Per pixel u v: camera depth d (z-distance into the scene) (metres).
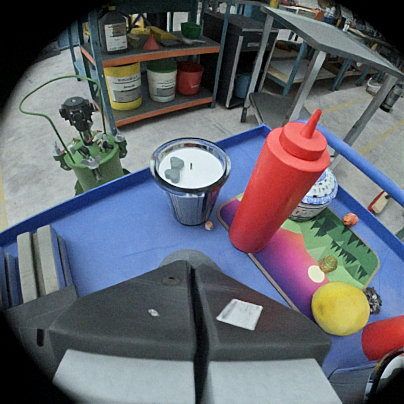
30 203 1.129
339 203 0.367
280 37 4.339
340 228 0.330
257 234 0.235
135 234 0.272
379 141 2.247
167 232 0.281
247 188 0.211
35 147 1.378
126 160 1.437
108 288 0.051
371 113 1.096
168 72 1.514
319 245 0.305
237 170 0.371
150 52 1.268
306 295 0.259
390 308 0.267
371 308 0.260
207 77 1.981
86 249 0.249
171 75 1.555
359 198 1.612
